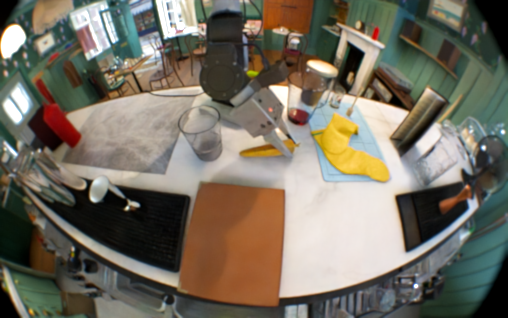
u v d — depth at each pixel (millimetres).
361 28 1398
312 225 255
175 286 195
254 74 2506
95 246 209
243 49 306
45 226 349
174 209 272
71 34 1128
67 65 1296
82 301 473
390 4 690
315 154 342
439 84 676
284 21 2780
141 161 337
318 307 305
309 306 321
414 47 856
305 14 2537
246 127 284
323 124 394
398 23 802
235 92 192
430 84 812
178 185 304
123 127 413
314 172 316
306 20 2673
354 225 246
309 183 303
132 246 223
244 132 381
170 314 299
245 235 240
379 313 592
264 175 315
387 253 200
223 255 221
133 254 214
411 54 955
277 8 2513
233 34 189
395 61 1255
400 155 337
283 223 250
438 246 161
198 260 215
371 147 350
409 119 292
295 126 392
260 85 224
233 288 190
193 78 2623
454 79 441
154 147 361
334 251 223
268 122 256
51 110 237
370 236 228
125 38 2606
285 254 229
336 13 2228
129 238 231
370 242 221
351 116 419
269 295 182
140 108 464
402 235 213
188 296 185
